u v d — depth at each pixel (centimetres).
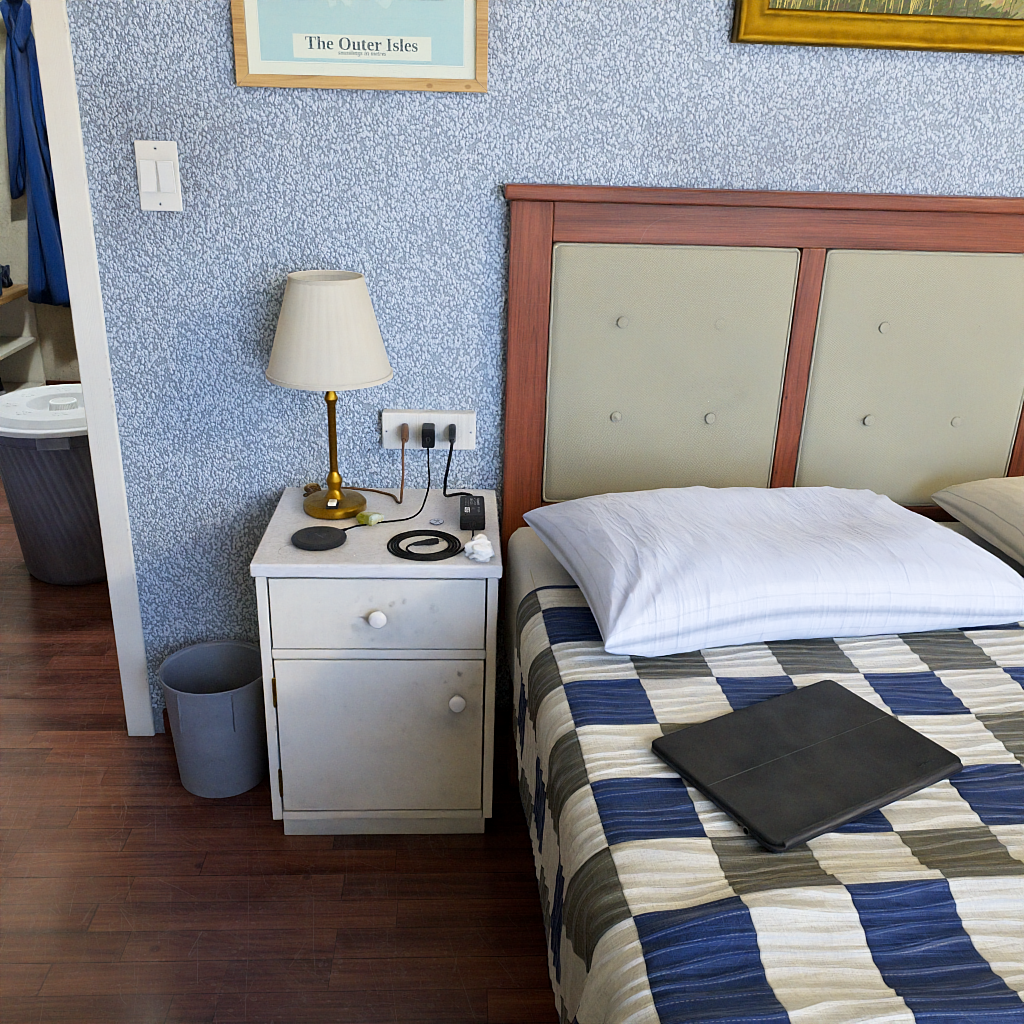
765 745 118.1
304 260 181.5
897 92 175.7
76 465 266.1
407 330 187.1
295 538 169.9
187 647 202.5
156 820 190.9
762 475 197.2
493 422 194.6
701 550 139.6
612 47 170.7
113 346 185.6
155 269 180.8
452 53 168.7
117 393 188.9
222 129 172.7
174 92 170.1
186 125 172.0
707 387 189.6
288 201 177.5
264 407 191.2
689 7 169.1
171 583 204.1
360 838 187.9
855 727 122.1
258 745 198.5
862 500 167.6
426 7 165.9
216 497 197.5
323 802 181.7
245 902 172.0
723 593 134.6
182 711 189.4
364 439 194.6
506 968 160.4
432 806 183.2
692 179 179.4
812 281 183.3
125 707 213.0
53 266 426.6
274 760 177.9
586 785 113.7
